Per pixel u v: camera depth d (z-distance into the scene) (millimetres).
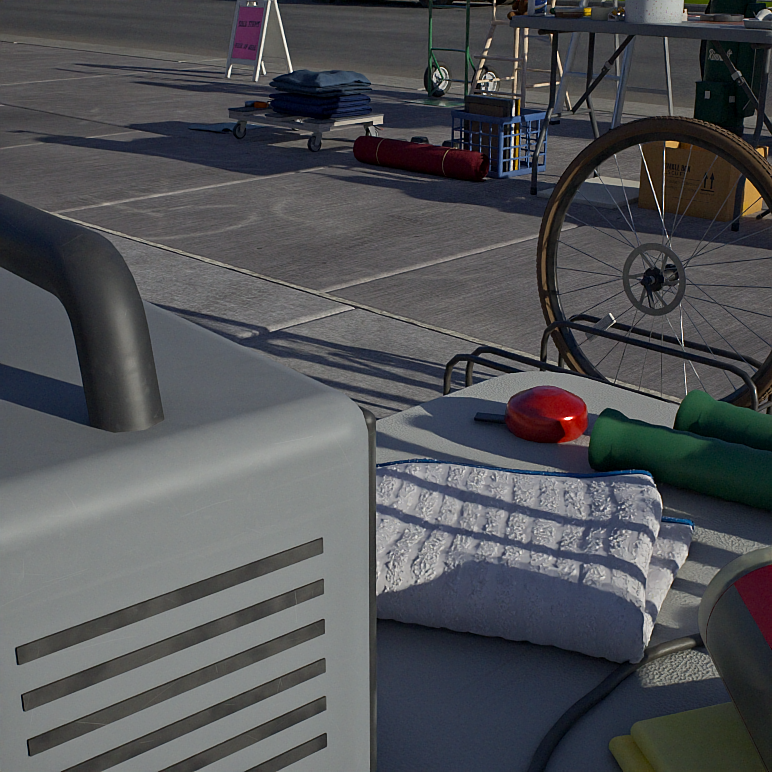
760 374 2467
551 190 5143
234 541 335
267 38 9513
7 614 296
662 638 531
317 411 349
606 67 5011
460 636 533
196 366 379
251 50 9328
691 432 670
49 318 427
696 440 662
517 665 512
